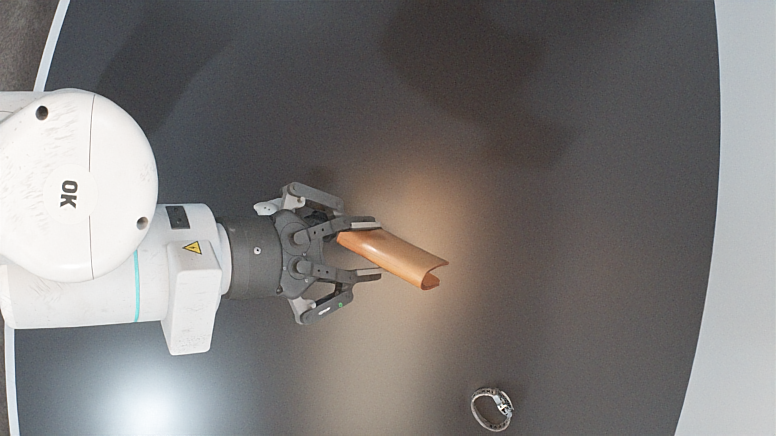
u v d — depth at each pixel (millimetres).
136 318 377
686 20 843
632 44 839
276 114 828
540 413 809
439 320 815
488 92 832
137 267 359
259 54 833
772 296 621
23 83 1604
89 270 232
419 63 834
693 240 824
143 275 361
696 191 828
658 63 838
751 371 632
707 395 738
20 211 203
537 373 812
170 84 830
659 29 841
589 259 821
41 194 208
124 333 810
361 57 834
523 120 831
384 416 808
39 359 805
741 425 616
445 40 836
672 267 821
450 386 811
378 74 832
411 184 825
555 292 818
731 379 681
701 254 823
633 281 820
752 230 703
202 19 836
